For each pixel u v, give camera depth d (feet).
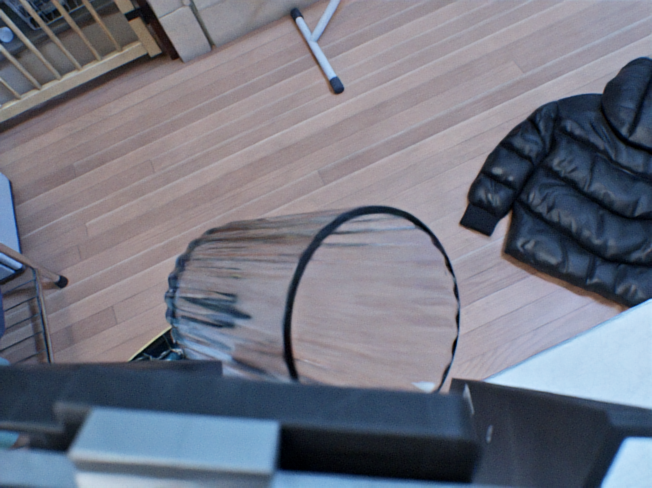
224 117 5.357
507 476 0.364
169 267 4.776
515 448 0.353
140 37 5.413
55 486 0.202
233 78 5.546
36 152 5.644
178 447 0.200
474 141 4.722
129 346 4.537
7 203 5.153
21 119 5.888
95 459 0.196
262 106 5.323
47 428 0.222
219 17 5.464
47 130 5.744
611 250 3.953
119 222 5.076
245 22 5.637
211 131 5.315
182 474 0.197
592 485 0.258
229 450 0.200
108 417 0.210
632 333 1.156
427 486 0.209
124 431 0.205
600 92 4.688
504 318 4.057
